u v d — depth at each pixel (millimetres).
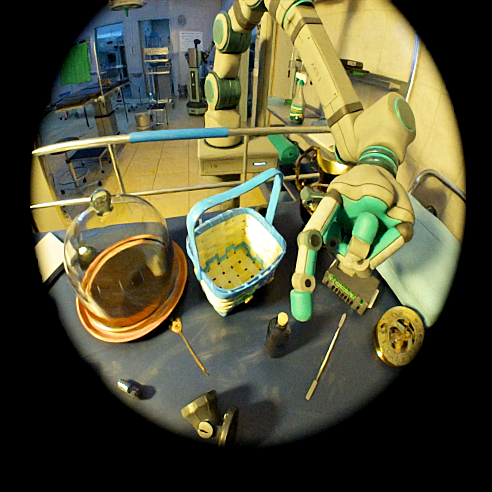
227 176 845
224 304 326
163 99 5519
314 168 1491
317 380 301
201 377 300
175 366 308
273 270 377
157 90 5337
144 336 340
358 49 1082
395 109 268
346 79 363
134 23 5047
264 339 354
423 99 755
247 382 299
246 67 3831
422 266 385
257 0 424
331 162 496
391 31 841
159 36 7526
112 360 297
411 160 858
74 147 467
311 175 740
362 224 207
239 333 362
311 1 364
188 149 3048
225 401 276
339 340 353
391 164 250
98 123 2782
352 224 264
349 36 1132
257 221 463
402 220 206
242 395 284
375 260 209
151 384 280
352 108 349
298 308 198
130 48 5310
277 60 2609
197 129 547
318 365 320
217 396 253
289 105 1730
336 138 381
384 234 216
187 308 392
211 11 5466
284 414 263
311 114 1501
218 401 275
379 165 253
